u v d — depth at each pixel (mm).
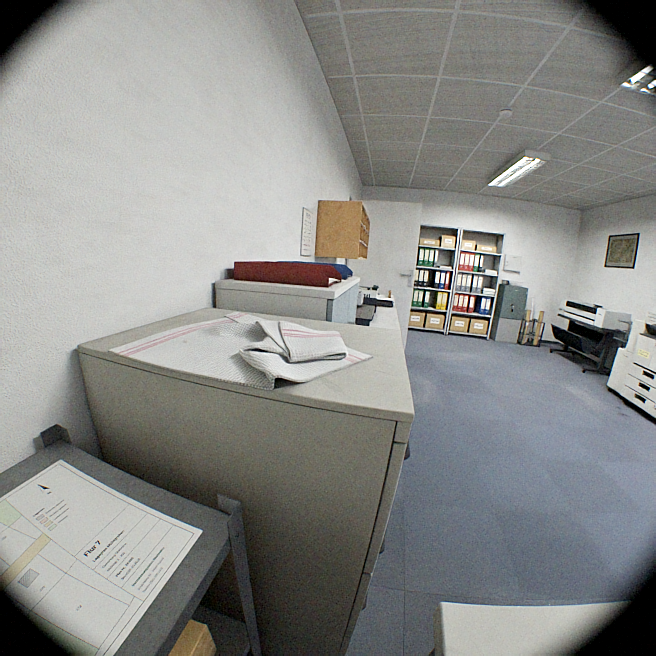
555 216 4231
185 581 233
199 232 800
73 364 456
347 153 3048
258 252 1214
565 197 3622
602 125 1612
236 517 312
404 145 2932
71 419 453
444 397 2508
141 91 488
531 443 1781
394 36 1285
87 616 170
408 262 3580
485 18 1014
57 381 423
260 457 396
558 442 1768
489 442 1819
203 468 432
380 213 3536
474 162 3097
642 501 1098
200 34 595
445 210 4695
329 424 356
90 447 495
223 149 836
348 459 362
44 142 333
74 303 449
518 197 4199
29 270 357
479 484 1422
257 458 398
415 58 1458
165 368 395
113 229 511
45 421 399
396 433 340
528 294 4651
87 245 459
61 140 360
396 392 379
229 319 712
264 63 958
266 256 1302
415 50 1381
